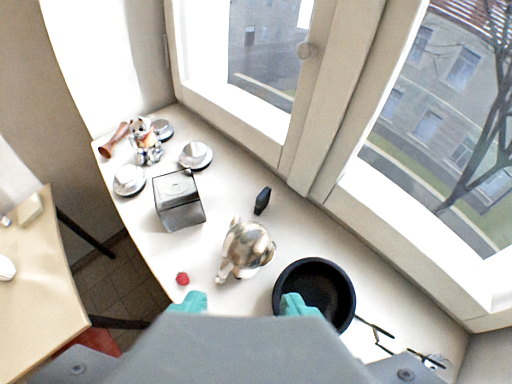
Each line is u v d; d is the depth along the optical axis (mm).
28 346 248
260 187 435
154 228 346
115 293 1006
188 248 331
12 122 398
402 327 261
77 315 365
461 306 216
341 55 188
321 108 249
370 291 306
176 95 575
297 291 285
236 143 520
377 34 156
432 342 235
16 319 278
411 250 263
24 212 487
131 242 1247
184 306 84
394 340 247
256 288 301
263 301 289
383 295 301
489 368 132
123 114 519
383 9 134
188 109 619
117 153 459
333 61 199
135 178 370
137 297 1023
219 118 469
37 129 502
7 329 243
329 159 303
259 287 303
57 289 389
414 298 295
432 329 251
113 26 334
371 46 168
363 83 201
